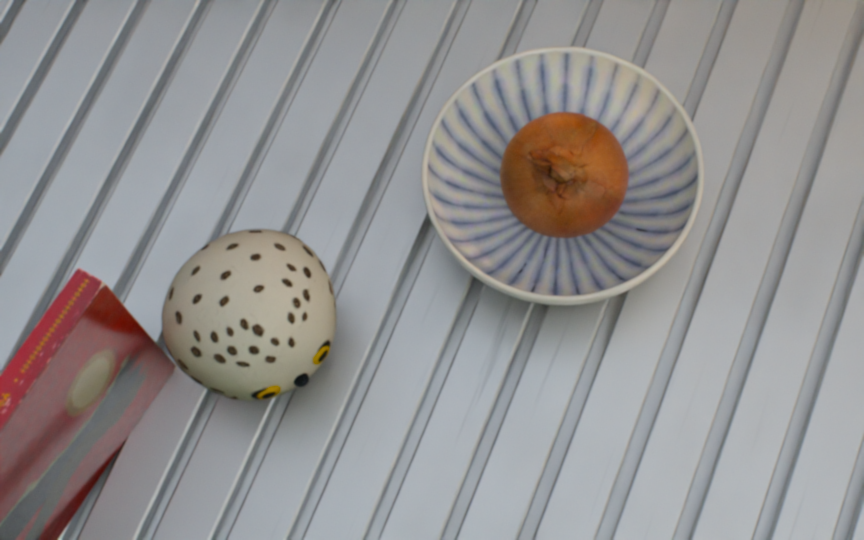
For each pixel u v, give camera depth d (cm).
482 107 83.1
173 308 74.3
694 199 77.7
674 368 79.6
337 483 78.5
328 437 79.6
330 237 84.2
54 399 70.1
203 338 72.7
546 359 80.3
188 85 89.0
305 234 84.4
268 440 81.0
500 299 81.9
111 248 85.1
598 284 79.2
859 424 77.5
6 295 84.4
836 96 86.5
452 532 78.2
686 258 82.0
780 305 80.5
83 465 77.0
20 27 91.6
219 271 73.2
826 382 78.6
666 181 81.3
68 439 73.8
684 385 79.1
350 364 81.1
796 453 77.4
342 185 85.5
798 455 77.2
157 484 79.3
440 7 89.7
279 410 81.7
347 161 86.1
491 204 82.8
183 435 80.4
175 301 74.2
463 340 81.2
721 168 84.0
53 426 71.4
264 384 74.0
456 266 82.9
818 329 79.8
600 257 80.9
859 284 80.6
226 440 80.0
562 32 88.3
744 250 81.9
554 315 81.3
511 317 81.5
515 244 81.8
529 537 77.8
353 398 81.6
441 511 77.5
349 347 81.5
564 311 81.3
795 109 85.1
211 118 89.3
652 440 78.1
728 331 80.1
